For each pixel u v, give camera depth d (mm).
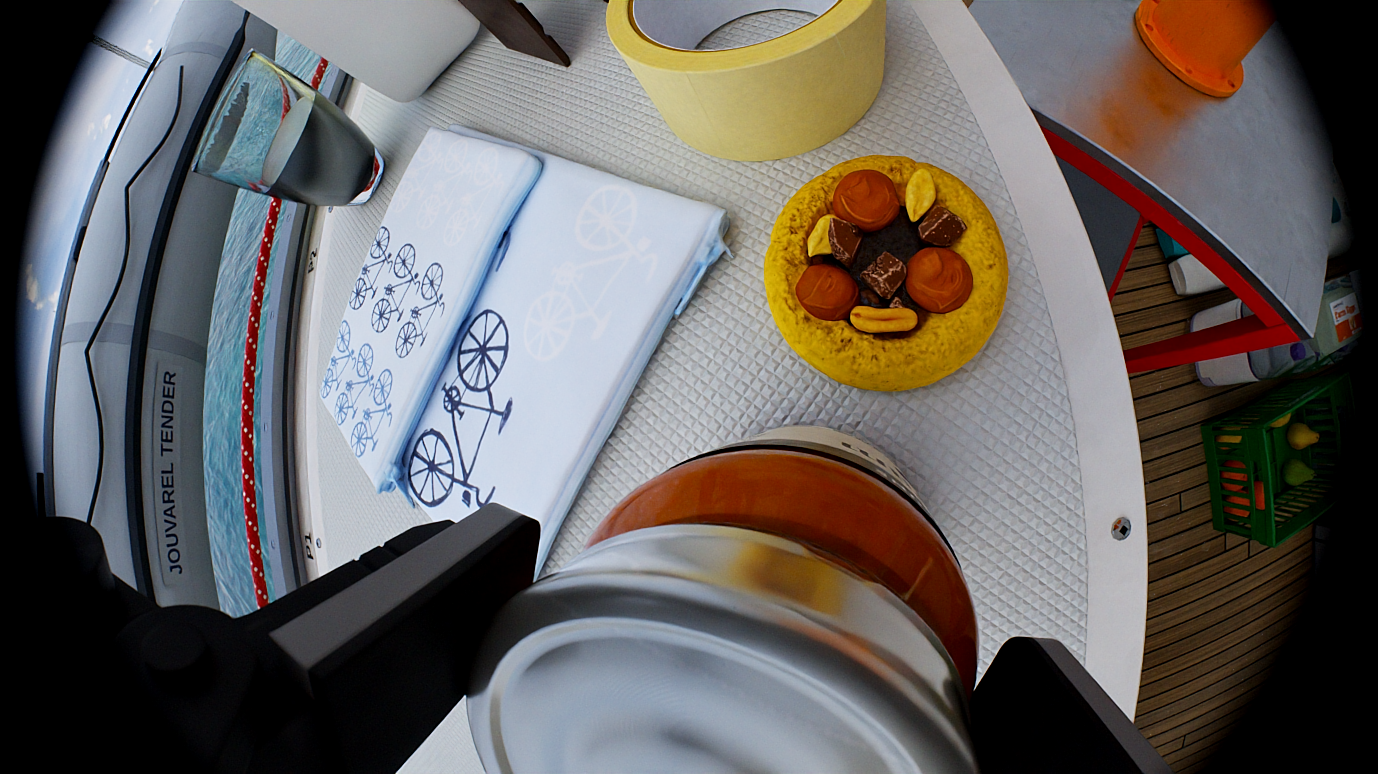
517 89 208
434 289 182
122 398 445
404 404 173
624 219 154
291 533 250
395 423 172
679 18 152
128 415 448
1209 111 185
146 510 448
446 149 194
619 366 143
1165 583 567
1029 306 113
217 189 709
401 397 174
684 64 110
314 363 247
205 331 711
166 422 541
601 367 145
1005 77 124
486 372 172
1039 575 99
